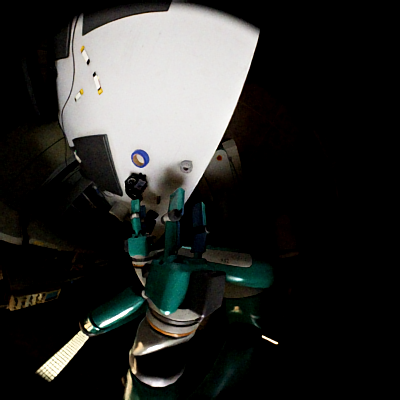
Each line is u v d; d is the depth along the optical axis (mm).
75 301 508
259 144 292
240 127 311
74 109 124
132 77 57
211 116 86
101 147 231
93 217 871
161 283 55
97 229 875
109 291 1300
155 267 76
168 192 318
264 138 231
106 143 222
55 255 262
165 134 157
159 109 112
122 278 2390
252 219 845
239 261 122
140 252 171
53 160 311
